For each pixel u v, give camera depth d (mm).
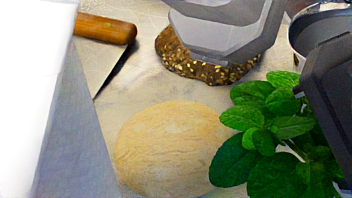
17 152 213
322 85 405
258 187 474
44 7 201
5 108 204
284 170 473
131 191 610
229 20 339
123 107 683
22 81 205
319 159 472
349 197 581
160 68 718
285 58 709
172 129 593
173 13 367
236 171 481
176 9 351
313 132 493
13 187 217
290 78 521
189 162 574
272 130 475
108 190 495
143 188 585
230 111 501
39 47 205
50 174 422
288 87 510
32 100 211
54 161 418
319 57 409
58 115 401
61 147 417
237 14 330
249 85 520
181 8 344
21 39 199
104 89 705
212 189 591
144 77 711
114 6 800
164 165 574
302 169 463
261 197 473
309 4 765
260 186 473
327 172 467
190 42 359
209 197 596
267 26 350
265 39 353
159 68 718
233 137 488
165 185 575
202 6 323
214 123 603
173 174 573
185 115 605
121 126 666
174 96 686
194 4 324
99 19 751
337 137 409
